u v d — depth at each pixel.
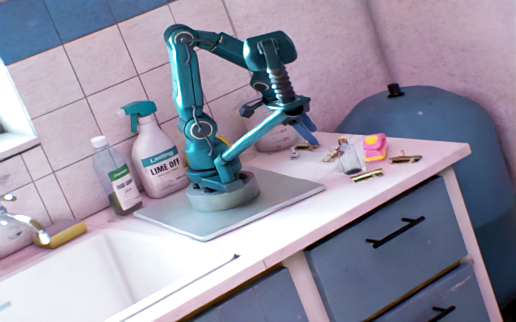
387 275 2.718
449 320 2.857
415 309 2.784
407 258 2.752
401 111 3.110
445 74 3.376
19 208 2.826
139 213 2.840
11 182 2.807
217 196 2.713
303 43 3.310
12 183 2.808
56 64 2.847
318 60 3.349
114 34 2.935
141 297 2.826
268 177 2.863
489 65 3.253
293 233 2.543
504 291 3.238
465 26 3.240
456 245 2.847
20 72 2.793
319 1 3.330
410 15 3.351
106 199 2.967
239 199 2.725
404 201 2.728
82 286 2.786
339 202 2.645
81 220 2.835
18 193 2.821
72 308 2.775
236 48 2.673
